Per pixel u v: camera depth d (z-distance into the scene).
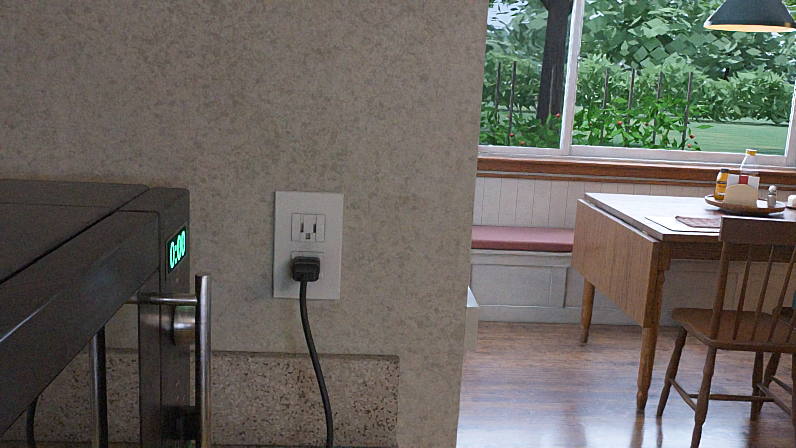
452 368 0.846
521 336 4.055
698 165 4.746
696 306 4.362
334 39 0.767
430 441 0.861
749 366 3.788
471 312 1.412
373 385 0.822
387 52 0.774
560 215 4.629
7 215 0.539
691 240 3.002
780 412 3.259
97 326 0.446
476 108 0.791
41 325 0.359
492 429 2.966
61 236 0.488
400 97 0.783
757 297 4.379
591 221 3.733
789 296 4.392
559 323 4.306
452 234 0.816
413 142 0.793
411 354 0.839
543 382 3.454
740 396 2.945
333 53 0.770
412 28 0.771
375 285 0.821
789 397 3.425
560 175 4.603
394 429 0.834
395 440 0.837
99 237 0.497
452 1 0.768
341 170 0.794
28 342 0.345
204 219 0.794
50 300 0.371
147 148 0.775
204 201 0.790
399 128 0.790
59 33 0.747
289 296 0.811
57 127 0.765
